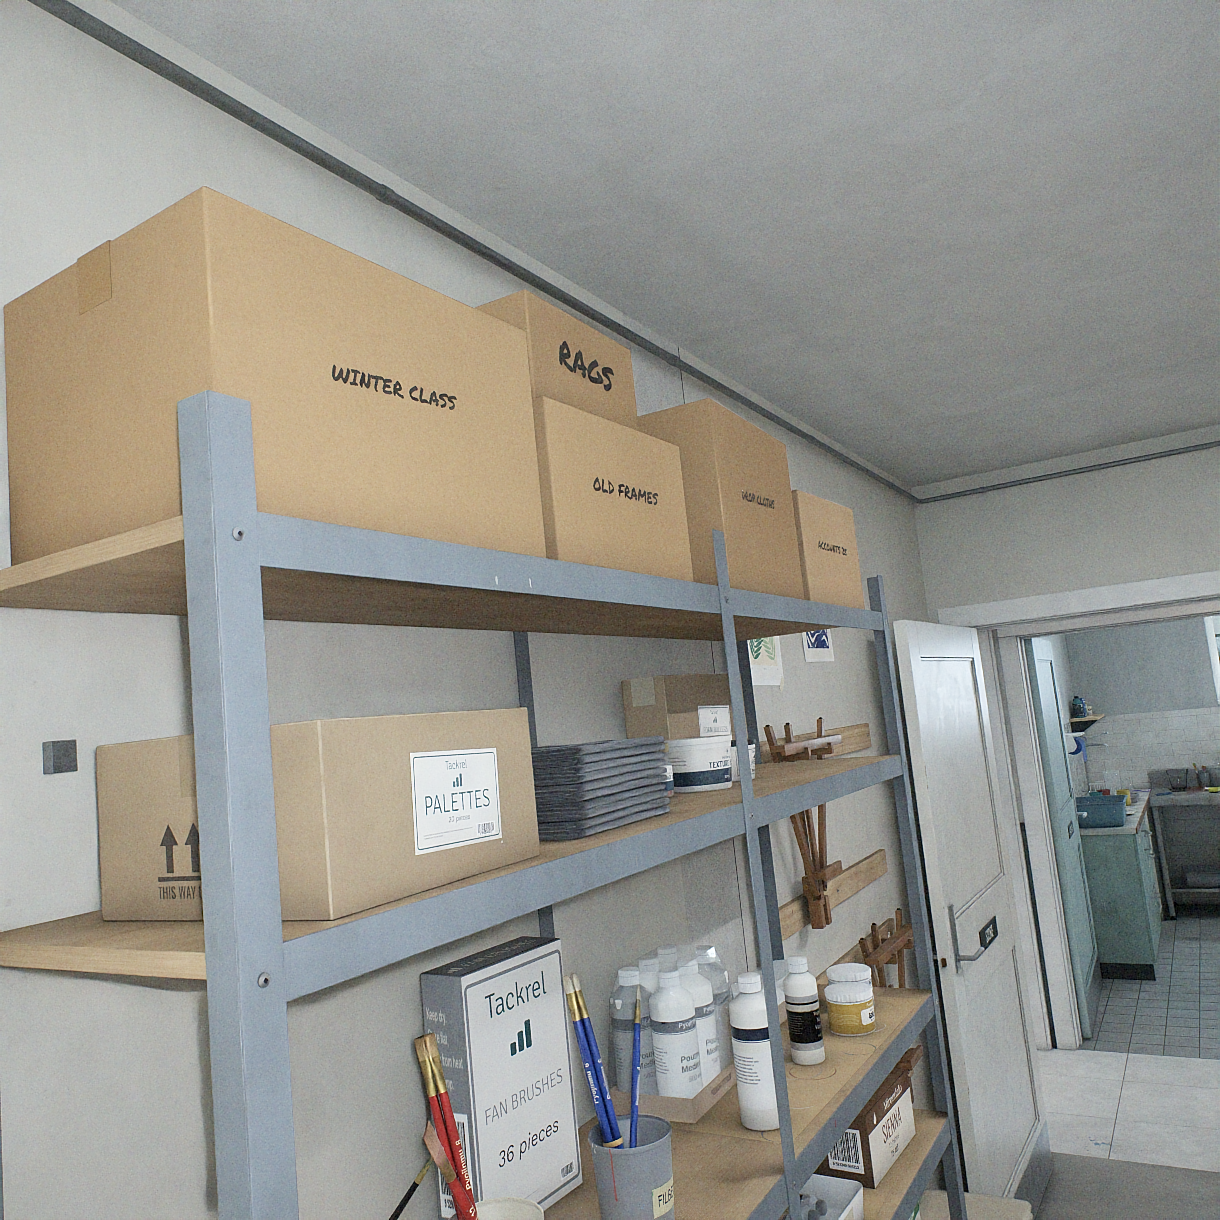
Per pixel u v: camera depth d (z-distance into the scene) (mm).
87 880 944
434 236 1563
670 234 1773
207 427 680
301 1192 1098
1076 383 2923
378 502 858
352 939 725
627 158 1520
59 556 770
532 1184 1245
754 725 2255
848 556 2022
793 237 1831
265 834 670
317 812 746
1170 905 7287
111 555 736
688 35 1259
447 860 865
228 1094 637
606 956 1686
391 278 914
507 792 962
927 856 3068
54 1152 884
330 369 833
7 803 892
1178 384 3040
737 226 1768
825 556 1910
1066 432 3496
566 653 1716
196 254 752
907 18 1268
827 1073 1626
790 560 1745
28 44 1016
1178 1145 3850
